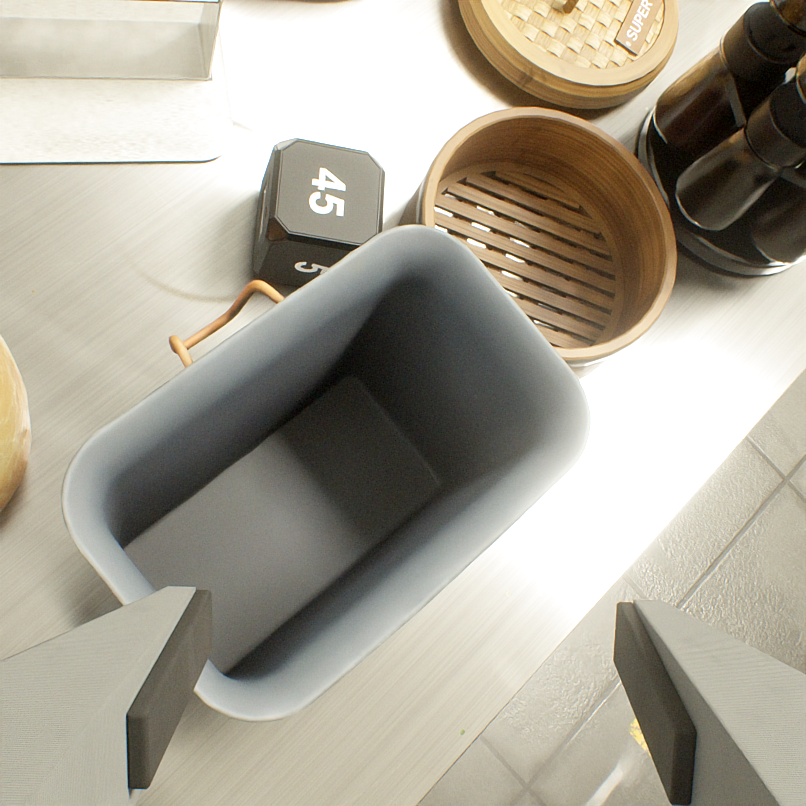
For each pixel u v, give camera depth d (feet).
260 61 2.162
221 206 2.051
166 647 0.381
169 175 2.039
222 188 2.062
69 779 0.281
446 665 1.925
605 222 2.232
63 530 1.808
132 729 0.335
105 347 1.914
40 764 0.269
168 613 0.399
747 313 2.321
